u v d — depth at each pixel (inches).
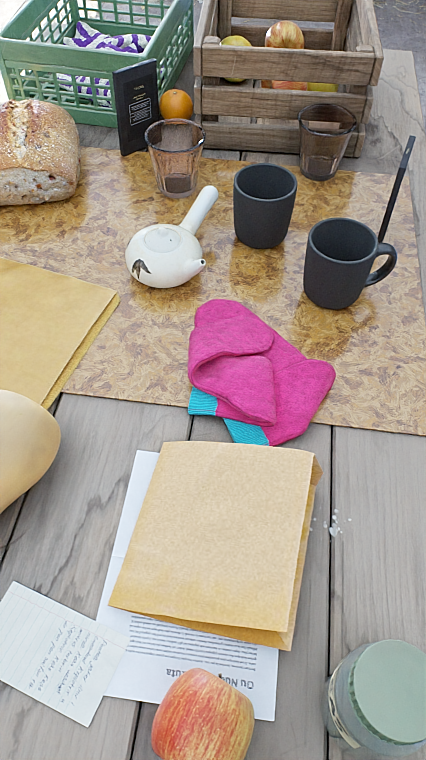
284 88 39.40
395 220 34.75
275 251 32.93
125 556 22.27
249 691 19.75
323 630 21.03
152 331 29.21
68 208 34.91
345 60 33.68
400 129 40.97
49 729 19.05
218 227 34.09
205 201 31.53
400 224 34.54
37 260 32.16
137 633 20.79
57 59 37.33
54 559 22.39
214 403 25.96
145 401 26.68
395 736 15.34
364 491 24.32
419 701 15.84
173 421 26.22
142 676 19.97
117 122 36.58
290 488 22.11
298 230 34.05
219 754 16.46
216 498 22.52
